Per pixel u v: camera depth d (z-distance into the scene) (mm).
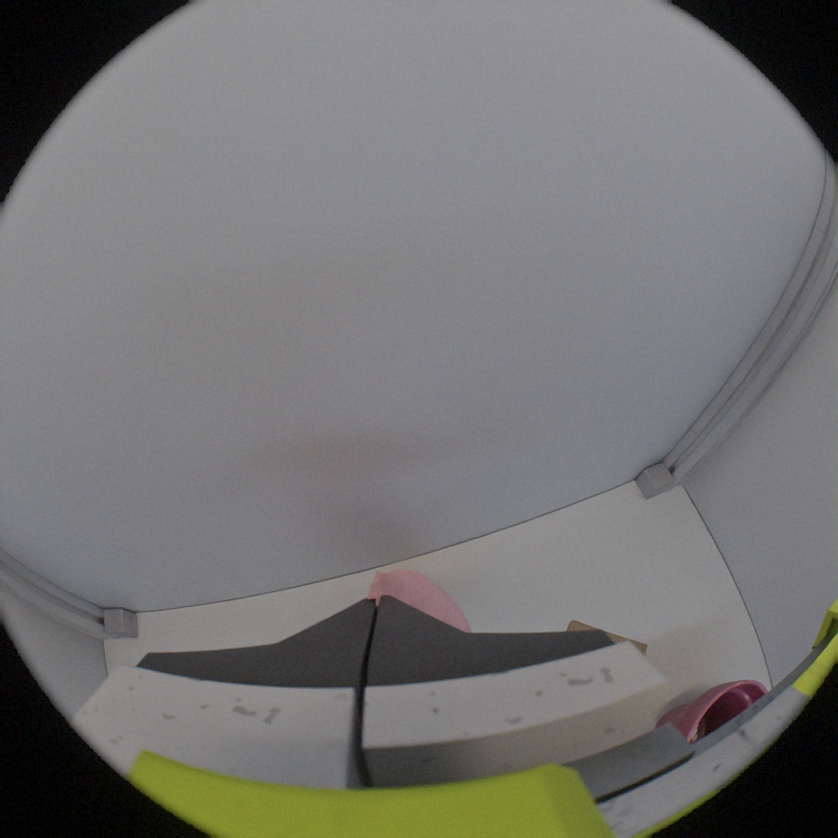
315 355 183
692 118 125
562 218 161
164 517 250
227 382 177
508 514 463
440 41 90
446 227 151
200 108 84
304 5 67
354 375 202
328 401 211
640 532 495
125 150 82
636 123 127
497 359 228
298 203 124
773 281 252
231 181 109
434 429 265
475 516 430
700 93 112
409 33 85
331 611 438
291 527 318
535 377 254
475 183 138
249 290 145
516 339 219
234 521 283
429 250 157
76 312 116
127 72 57
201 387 174
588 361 258
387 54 90
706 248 200
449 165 129
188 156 95
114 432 173
